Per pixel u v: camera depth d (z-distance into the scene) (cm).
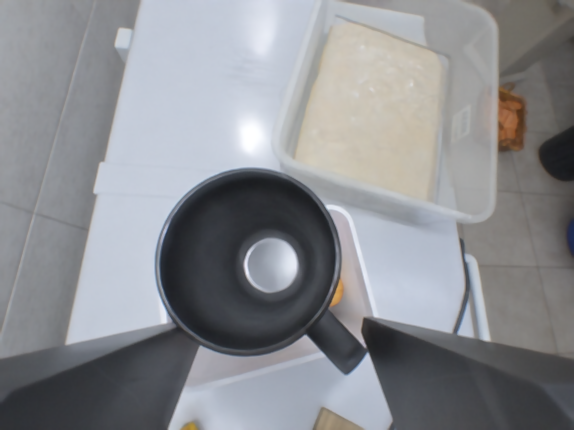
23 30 39.9
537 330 144.1
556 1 138.4
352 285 31.3
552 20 143.4
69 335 35.3
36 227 44.2
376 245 45.4
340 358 10.6
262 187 12.0
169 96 46.7
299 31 55.4
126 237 39.5
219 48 51.1
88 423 5.1
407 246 46.2
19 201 40.7
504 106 171.6
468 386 5.3
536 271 153.8
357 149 44.0
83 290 36.8
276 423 36.2
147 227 40.3
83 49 53.6
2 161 37.7
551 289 152.2
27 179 42.0
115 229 39.6
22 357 5.3
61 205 49.6
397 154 45.0
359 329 29.0
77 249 54.6
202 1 53.5
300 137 44.4
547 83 198.9
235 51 51.5
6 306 39.3
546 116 189.3
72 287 53.6
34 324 44.5
